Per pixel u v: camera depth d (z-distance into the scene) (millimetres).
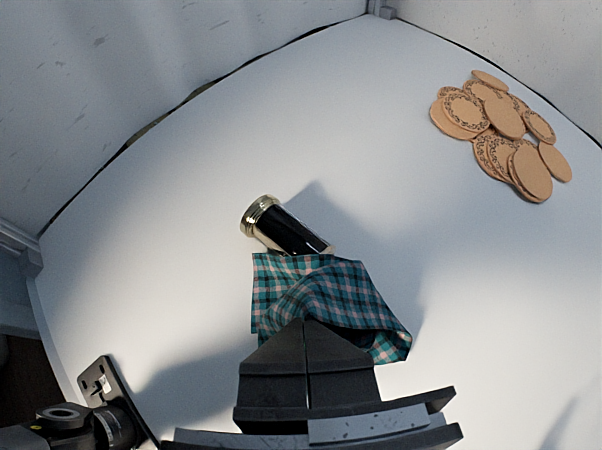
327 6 539
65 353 260
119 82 338
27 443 81
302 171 370
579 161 377
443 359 255
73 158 341
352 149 385
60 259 325
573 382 212
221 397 248
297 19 516
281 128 410
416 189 352
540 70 427
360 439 64
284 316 207
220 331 281
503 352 249
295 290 219
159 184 375
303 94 447
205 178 374
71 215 362
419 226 328
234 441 65
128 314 289
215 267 315
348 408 72
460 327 269
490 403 224
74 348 264
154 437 220
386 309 260
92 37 249
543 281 282
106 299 297
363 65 489
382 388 248
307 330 139
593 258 286
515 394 223
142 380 253
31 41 176
